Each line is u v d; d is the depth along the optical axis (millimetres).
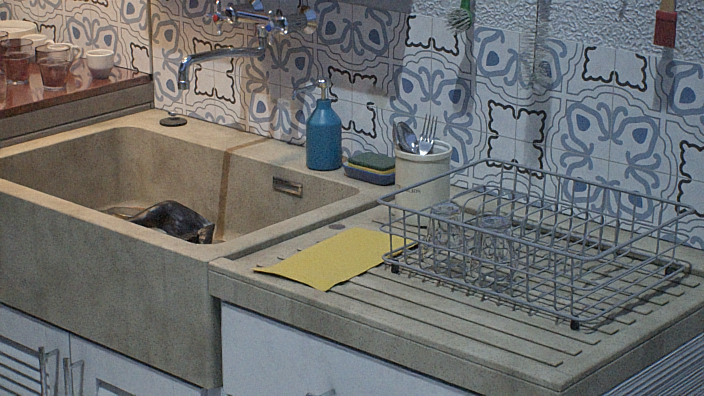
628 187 2588
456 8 2666
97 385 2782
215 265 2454
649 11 2482
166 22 3293
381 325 2230
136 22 3349
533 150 2706
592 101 2595
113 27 3407
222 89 3223
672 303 2298
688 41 2447
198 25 3225
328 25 2970
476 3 2717
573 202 2537
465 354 2131
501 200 2768
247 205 3069
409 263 2420
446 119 2825
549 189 2703
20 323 2899
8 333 2936
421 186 2631
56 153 3137
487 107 2752
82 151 3190
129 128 3256
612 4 2526
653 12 2477
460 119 2802
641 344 2189
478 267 2308
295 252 2546
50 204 2742
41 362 2804
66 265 2736
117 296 2654
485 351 2128
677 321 2262
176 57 3299
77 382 2816
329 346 2327
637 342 2176
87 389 2800
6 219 2831
